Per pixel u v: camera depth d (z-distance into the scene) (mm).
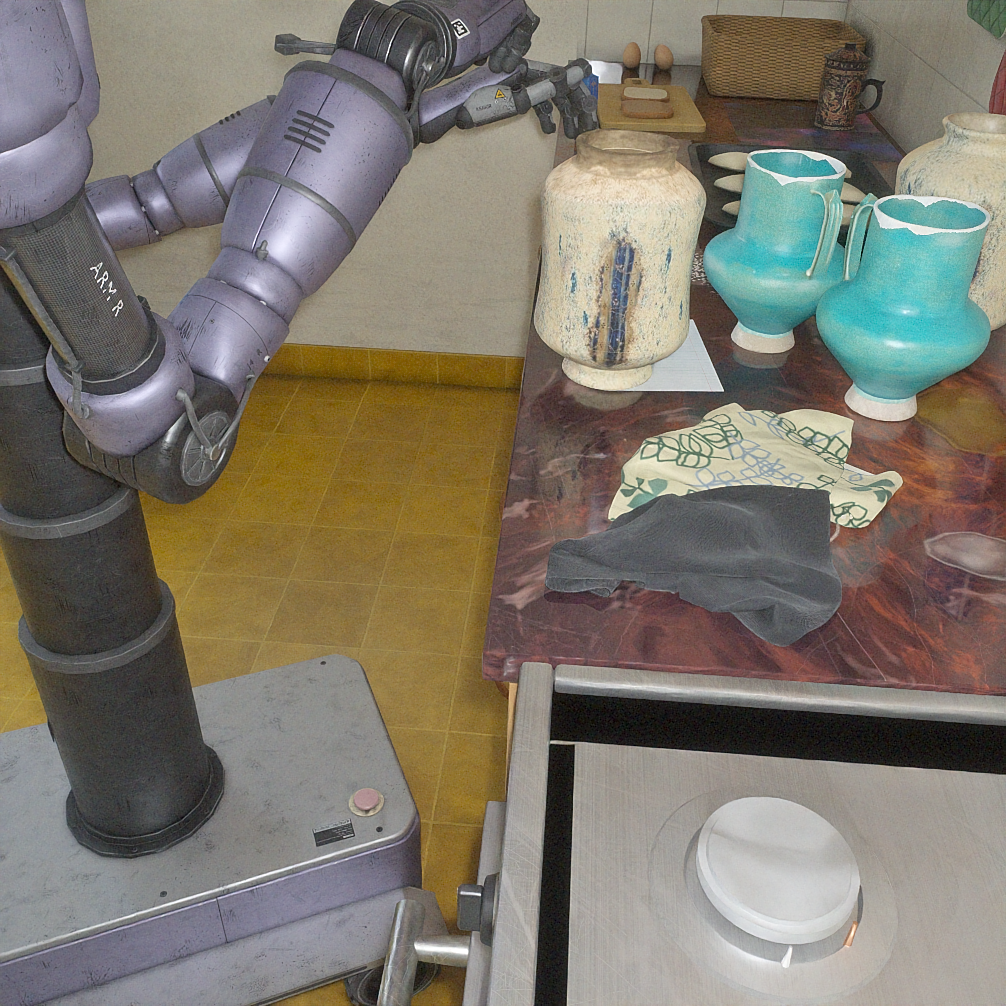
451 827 1660
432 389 2906
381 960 1288
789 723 683
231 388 915
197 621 2059
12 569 1066
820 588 763
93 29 2457
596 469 912
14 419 953
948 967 540
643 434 966
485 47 1146
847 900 547
